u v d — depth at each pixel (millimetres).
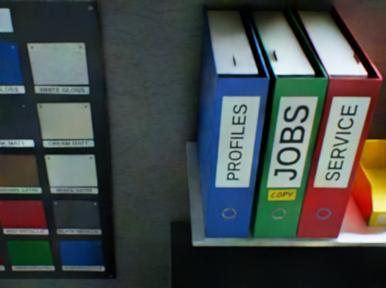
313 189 870
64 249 1346
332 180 858
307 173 851
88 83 1069
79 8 980
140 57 1052
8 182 1217
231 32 896
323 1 987
